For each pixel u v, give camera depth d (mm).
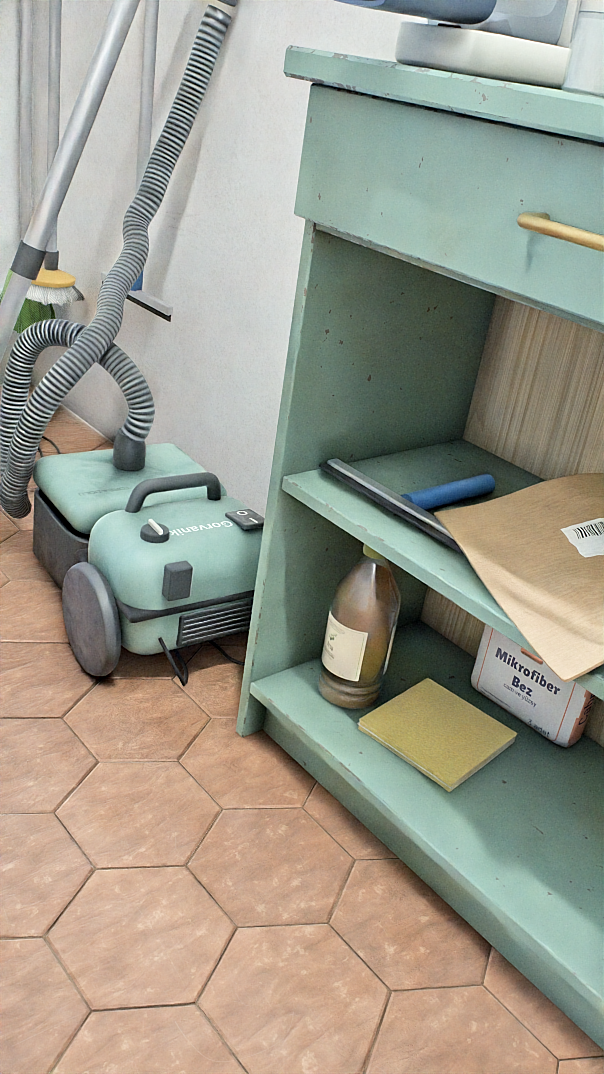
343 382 1128
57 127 1856
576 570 947
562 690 1208
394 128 860
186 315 1817
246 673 1271
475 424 1312
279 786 1241
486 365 1277
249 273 1645
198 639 1369
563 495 1040
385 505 1065
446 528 1020
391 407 1206
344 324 1086
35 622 1485
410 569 995
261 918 1052
